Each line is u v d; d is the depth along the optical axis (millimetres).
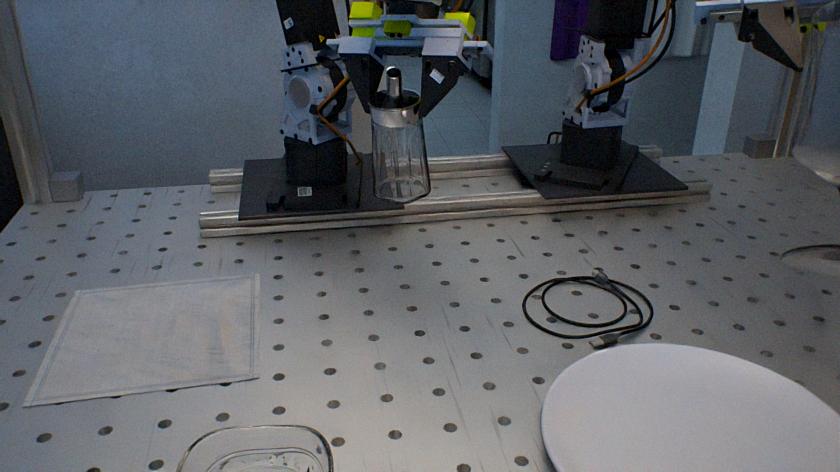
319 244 961
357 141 1902
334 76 969
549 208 1059
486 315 804
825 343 761
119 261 911
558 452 578
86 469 584
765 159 1290
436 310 812
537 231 1005
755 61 1817
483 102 4854
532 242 973
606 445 604
